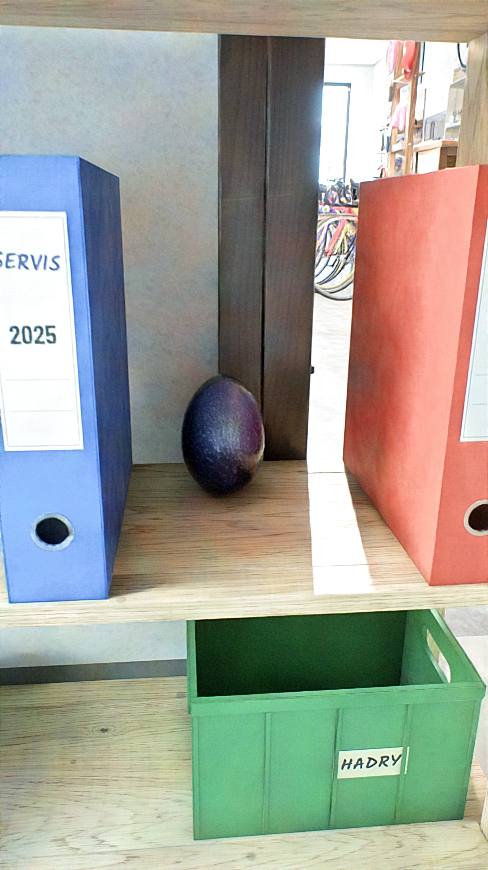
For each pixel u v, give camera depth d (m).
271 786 0.644
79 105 0.675
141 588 0.526
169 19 0.598
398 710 0.628
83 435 0.465
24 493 0.475
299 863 0.635
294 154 0.695
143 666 0.904
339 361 3.175
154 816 0.683
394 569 0.559
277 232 0.719
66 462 0.471
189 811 0.689
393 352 0.606
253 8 0.562
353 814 0.667
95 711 0.824
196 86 0.679
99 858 0.638
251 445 0.667
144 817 0.681
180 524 0.633
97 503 0.483
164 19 0.598
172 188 0.709
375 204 0.647
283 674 0.839
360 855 0.644
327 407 2.429
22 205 0.413
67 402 0.456
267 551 0.585
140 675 0.909
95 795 0.706
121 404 0.651
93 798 0.703
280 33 0.640
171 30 0.635
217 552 0.582
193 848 0.649
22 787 0.715
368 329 0.681
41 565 0.495
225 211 0.708
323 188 5.578
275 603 0.520
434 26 0.609
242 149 0.690
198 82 0.678
